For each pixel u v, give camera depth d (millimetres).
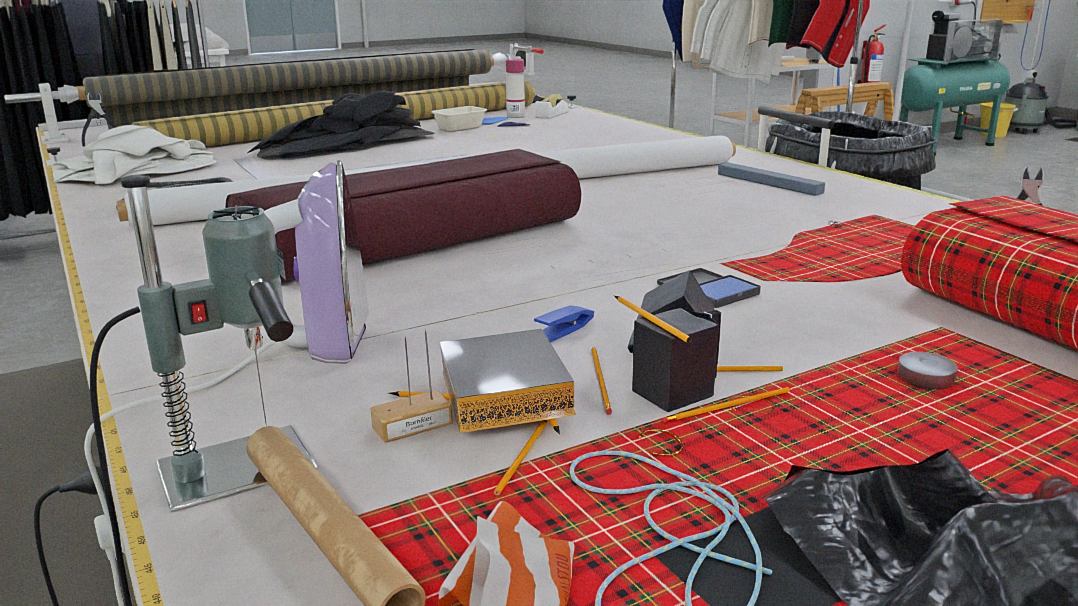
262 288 839
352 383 1177
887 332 1323
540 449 1016
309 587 793
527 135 2809
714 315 1133
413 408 1048
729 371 1203
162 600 776
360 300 1271
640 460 989
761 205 2003
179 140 2404
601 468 974
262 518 892
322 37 14965
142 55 4483
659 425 1063
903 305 1425
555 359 1100
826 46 4499
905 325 1348
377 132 2640
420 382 1179
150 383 1179
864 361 1225
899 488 867
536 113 3120
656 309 1212
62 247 1750
